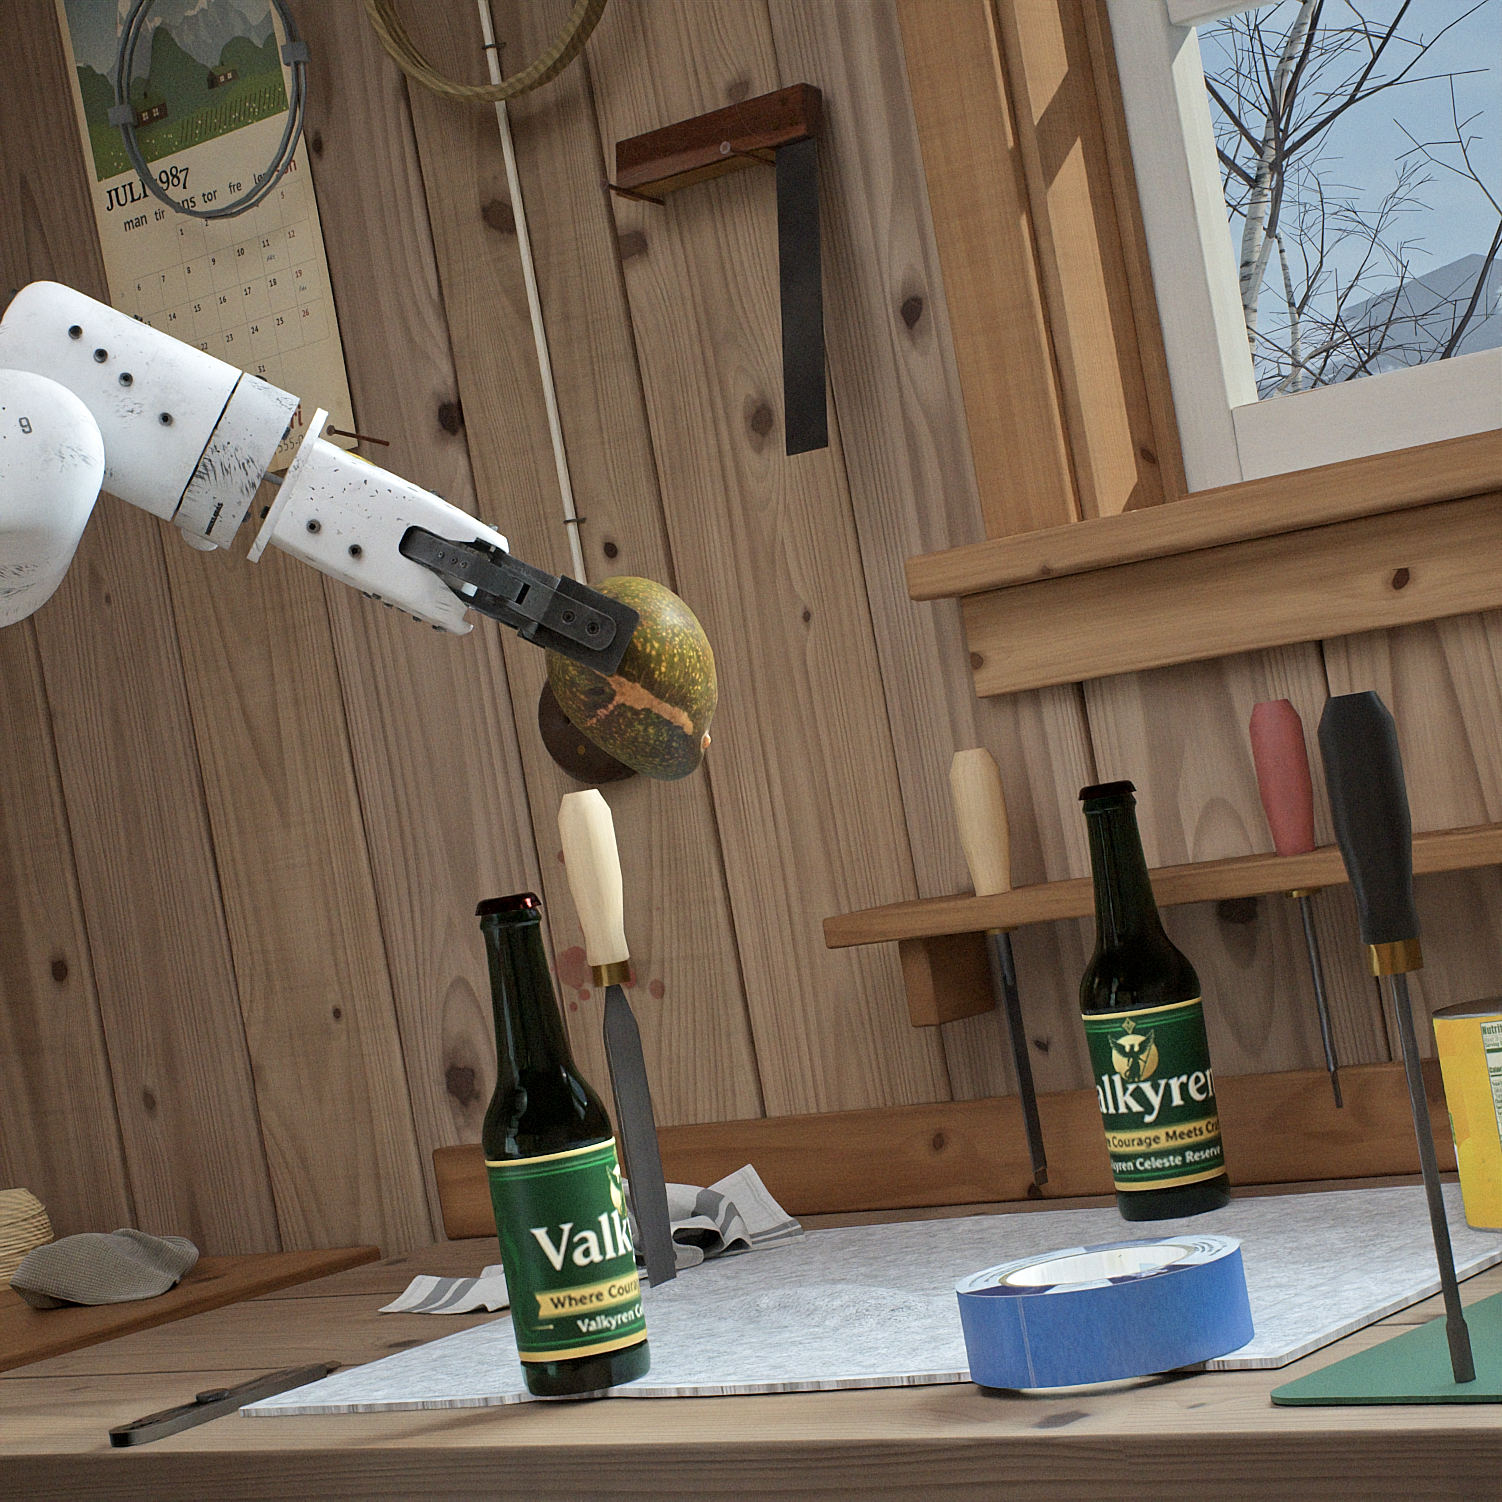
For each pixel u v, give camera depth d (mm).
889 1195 2231
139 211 2569
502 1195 1721
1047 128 2118
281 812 2552
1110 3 2164
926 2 2127
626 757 1712
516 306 2367
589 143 2315
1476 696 1976
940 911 2116
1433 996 2012
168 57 2535
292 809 2545
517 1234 1718
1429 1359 1461
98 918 2683
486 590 1633
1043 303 2111
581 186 2323
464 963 2459
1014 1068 2189
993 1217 2091
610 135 2306
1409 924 1396
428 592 1655
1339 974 2048
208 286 2535
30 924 2726
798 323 2172
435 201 2400
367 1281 2318
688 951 2337
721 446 2278
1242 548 2038
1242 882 1989
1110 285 2147
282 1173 2591
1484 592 1950
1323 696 2036
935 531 2182
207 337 2541
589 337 2332
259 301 2506
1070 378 2112
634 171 2260
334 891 2528
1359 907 1404
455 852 2453
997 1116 2175
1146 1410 1475
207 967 2617
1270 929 2072
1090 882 2063
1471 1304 1566
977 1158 2188
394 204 2423
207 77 2514
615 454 2329
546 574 1659
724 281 2263
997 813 2123
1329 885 1957
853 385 2208
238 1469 1751
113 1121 2696
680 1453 1576
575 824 2014
